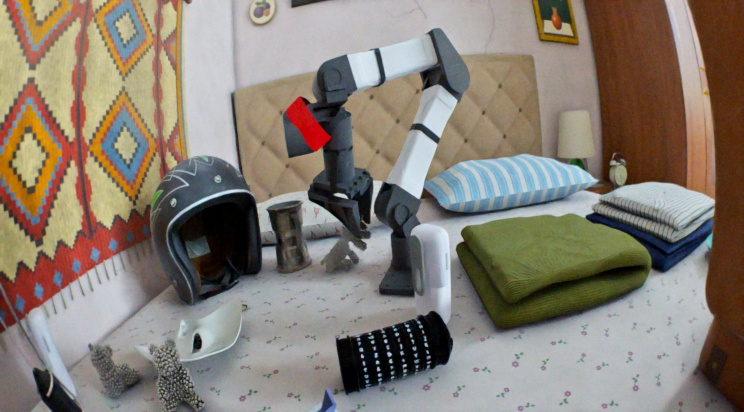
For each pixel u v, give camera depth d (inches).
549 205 30.70
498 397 8.69
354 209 18.78
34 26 6.12
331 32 47.44
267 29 47.06
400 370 10.08
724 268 2.35
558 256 12.85
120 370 8.84
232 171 20.23
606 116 47.43
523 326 12.20
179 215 16.21
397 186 19.09
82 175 14.57
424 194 48.34
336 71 16.65
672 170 29.15
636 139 38.82
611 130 46.47
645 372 6.06
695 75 22.31
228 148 44.47
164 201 16.66
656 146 33.10
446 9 46.88
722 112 2.14
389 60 18.37
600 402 6.40
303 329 15.58
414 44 18.78
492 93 45.60
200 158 19.14
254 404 9.98
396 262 20.67
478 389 9.35
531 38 47.52
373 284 20.16
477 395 9.07
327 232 31.29
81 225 14.14
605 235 13.43
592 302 11.04
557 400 7.51
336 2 46.57
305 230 30.78
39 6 5.94
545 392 8.16
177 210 16.38
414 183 19.60
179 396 8.99
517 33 47.42
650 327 7.97
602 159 51.23
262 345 14.23
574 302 11.34
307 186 47.83
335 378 11.47
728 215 2.29
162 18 25.09
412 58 18.90
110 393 7.87
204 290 21.22
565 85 48.87
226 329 14.53
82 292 13.12
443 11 46.94
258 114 45.47
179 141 30.10
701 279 7.52
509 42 47.74
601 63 45.43
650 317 8.49
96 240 15.77
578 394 7.24
